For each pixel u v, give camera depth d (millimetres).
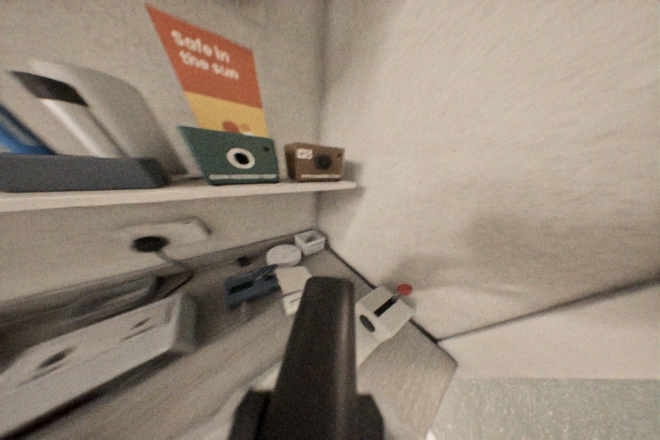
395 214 256
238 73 189
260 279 329
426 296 262
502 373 192
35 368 163
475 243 177
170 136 229
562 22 97
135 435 160
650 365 107
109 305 286
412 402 195
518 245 148
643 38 82
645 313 102
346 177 330
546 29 102
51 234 225
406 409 189
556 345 143
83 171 107
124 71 177
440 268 223
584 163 107
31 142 99
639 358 110
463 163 161
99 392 164
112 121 141
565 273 130
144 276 323
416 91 173
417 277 264
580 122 103
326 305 65
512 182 137
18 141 95
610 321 114
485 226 164
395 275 309
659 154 88
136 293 313
